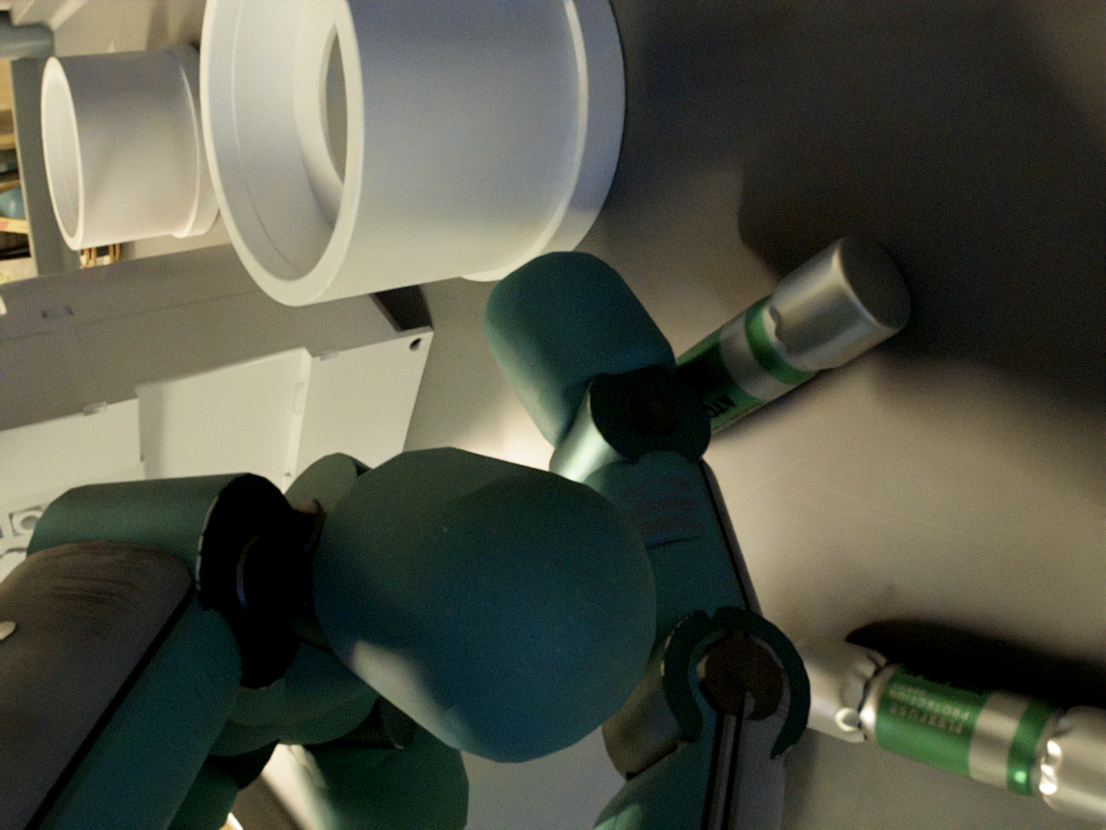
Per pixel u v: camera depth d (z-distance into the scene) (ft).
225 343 0.579
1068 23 0.279
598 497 0.214
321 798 0.339
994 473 0.345
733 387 0.393
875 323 0.335
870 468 0.393
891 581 0.396
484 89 0.407
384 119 0.379
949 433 0.358
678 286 0.459
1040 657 0.343
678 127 0.434
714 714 0.298
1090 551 0.318
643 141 0.454
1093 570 0.319
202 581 0.216
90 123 0.813
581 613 0.193
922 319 0.357
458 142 0.408
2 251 6.952
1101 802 0.287
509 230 0.469
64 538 0.228
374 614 0.203
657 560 0.335
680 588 0.328
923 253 0.349
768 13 0.377
